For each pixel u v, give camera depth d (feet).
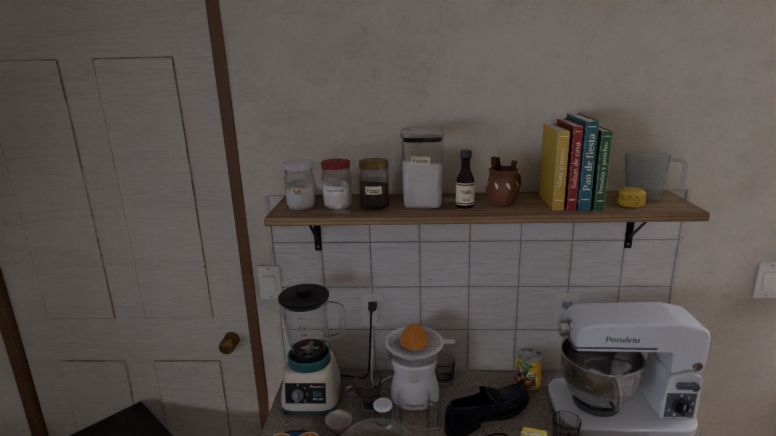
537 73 4.448
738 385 5.309
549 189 4.288
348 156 4.771
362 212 4.313
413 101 4.580
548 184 4.319
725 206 4.729
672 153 4.603
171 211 5.088
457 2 4.304
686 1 4.213
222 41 4.489
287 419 4.770
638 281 4.994
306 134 4.727
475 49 4.413
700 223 4.792
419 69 4.490
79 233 5.218
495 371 5.381
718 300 5.025
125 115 4.807
